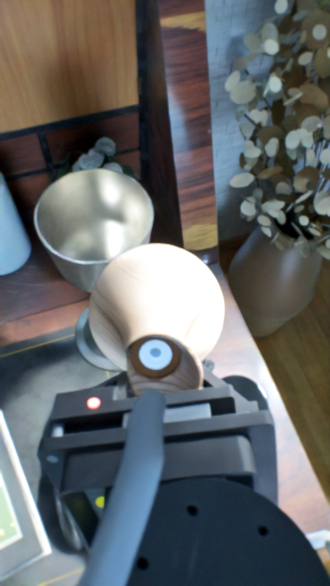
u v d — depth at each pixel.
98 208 0.519
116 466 0.192
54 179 0.787
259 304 1.298
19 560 0.558
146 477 0.072
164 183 0.753
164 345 0.262
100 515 0.233
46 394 0.667
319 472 1.378
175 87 0.596
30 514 0.582
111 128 0.732
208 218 0.728
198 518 0.119
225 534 0.117
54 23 0.559
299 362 1.540
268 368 1.528
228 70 1.040
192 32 0.564
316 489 0.616
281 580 0.110
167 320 0.270
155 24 0.565
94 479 0.189
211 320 0.304
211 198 0.708
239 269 1.301
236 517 0.121
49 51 0.588
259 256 1.197
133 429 0.079
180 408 0.209
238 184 0.829
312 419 1.452
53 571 0.565
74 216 0.514
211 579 0.108
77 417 0.213
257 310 1.320
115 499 0.071
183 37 0.564
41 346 0.701
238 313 0.736
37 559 0.568
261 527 0.121
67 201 0.491
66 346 0.702
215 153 1.270
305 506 0.606
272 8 0.941
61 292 0.746
